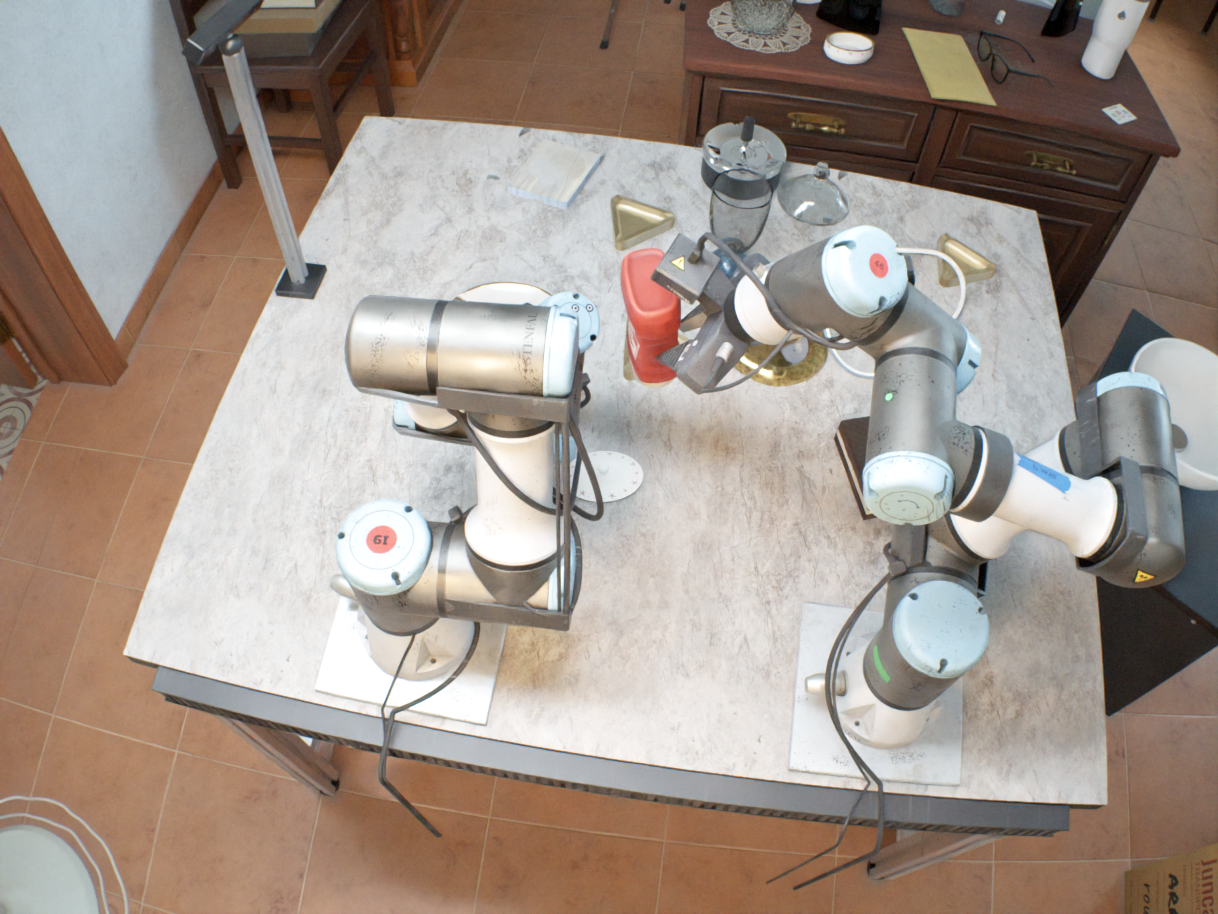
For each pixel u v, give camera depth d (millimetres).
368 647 934
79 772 1602
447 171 1363
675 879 1594
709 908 1567
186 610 972
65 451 1997
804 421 1147
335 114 2275
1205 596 1413
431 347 653
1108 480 631
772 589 1026
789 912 1567
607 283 1251
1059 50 1633
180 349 2171
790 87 1550
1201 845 1621
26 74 1499
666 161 1394
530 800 1660
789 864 1615
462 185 1346
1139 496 619
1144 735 1757
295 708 927
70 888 1447
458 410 691
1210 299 2478
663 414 1142
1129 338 1716
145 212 2121
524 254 1274
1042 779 916
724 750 928
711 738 934
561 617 800
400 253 1267
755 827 1651
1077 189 1663
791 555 1049
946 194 1398
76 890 1448
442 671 942
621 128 2672
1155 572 616
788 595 1023
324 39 2136
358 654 952
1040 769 922
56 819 1543
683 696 957
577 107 2721
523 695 949
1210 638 1413
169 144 2164
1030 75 1493
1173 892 1398
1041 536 1077
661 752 924
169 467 1991
